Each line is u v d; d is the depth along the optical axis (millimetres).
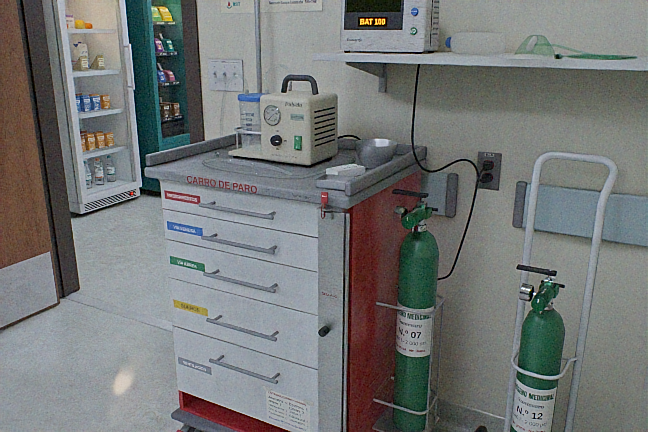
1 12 2606
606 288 1767
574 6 1613
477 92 1800
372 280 1658
